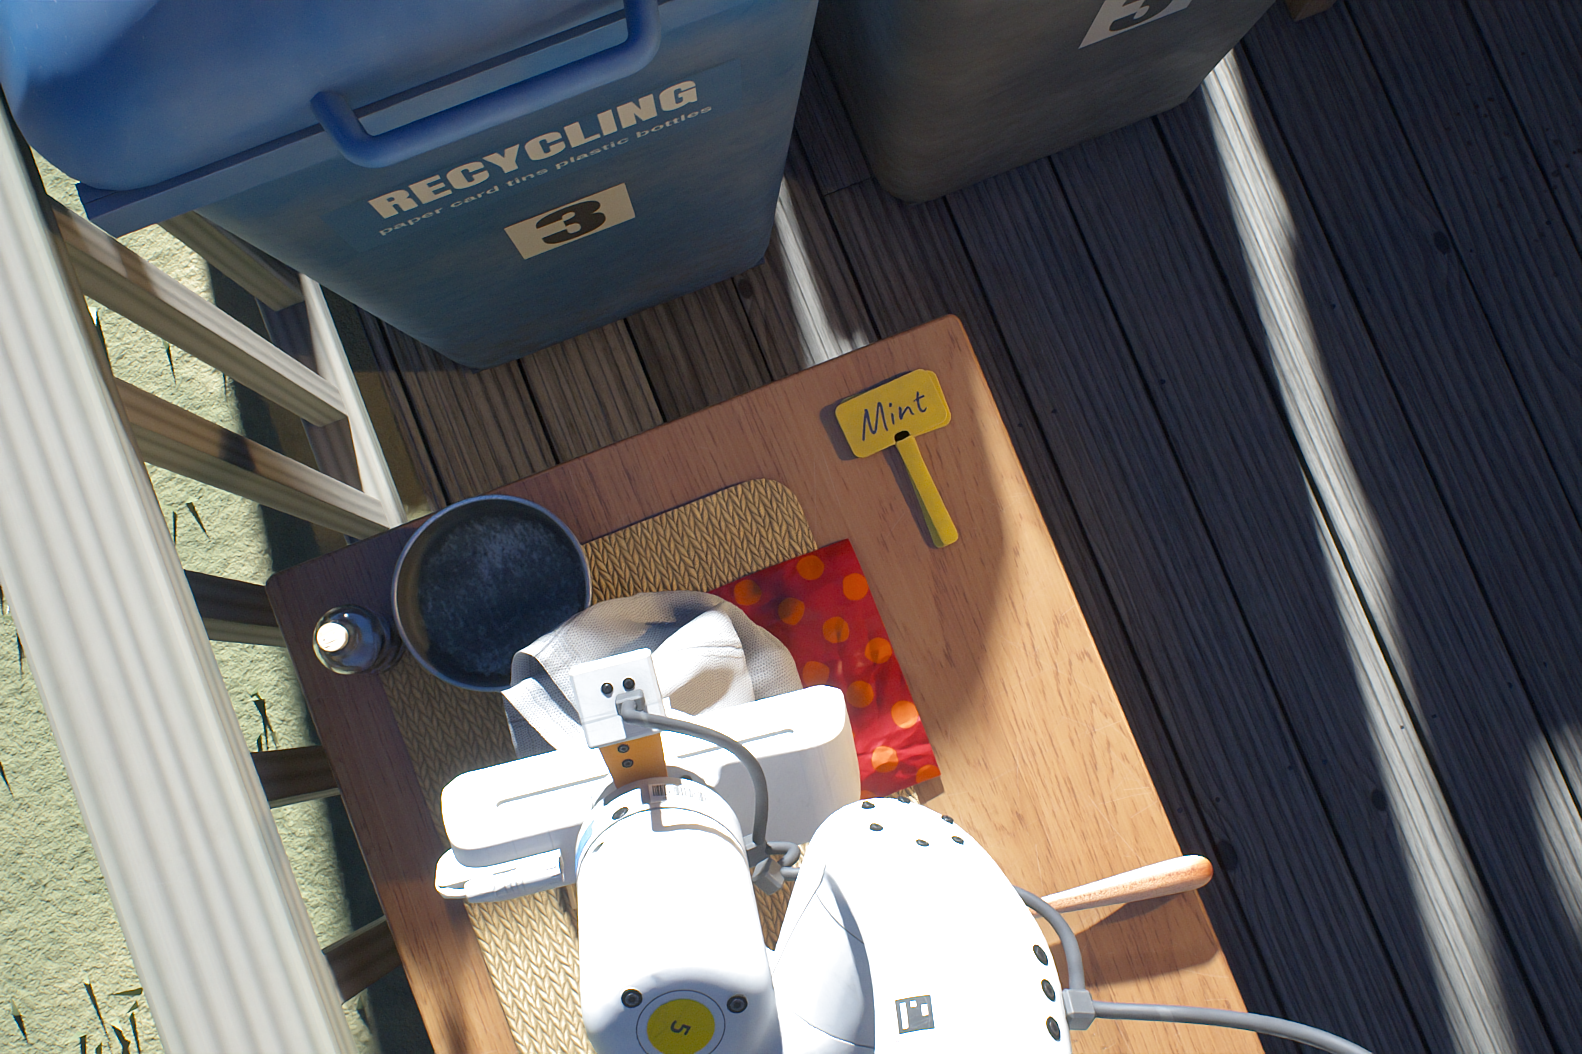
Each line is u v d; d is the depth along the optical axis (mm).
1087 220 1972
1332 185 1975
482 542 1069
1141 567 1929
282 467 1441
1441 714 1915
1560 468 1941
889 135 1722
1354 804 1905
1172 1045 1047
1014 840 1059
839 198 1973
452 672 1044
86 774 949
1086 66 1615
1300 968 1884
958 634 1072
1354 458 1942
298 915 958
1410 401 1949
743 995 684
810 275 1964
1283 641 1923
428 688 1064
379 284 1419
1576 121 1982
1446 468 1943
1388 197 1975
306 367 1694
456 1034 1047
